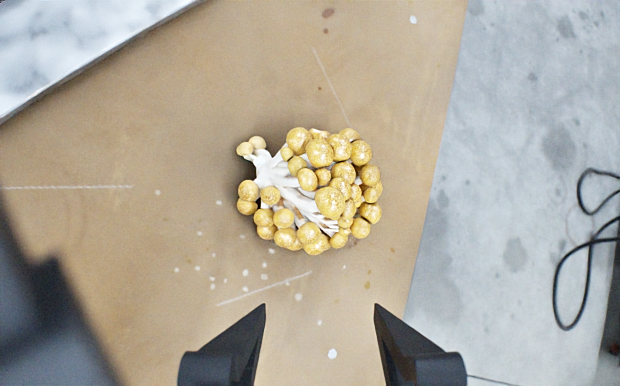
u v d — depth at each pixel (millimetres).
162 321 403
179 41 431
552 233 1638
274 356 433
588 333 1661
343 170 394
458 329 1461
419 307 1420
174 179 418
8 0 366
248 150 421
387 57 507
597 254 1713
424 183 507
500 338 1514
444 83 530
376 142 492
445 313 1449
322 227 421
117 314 390
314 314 450
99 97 402
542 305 1591
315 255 457
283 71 464
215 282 422
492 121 1590
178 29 432
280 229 412
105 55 400
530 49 1694
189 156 425
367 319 469
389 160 495
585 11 1841
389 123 499
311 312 450
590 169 1724
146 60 419
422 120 514
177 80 428
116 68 410
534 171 1635
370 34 503
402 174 499
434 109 521
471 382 1460
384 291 478
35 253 373
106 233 394
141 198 407
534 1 1734
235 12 453
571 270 1655
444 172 1499
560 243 1648
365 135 488
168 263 409
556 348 1598
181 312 409
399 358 221
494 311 1516
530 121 1653
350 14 497
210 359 200
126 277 396
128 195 403
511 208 1581
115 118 406
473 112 1565
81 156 393
